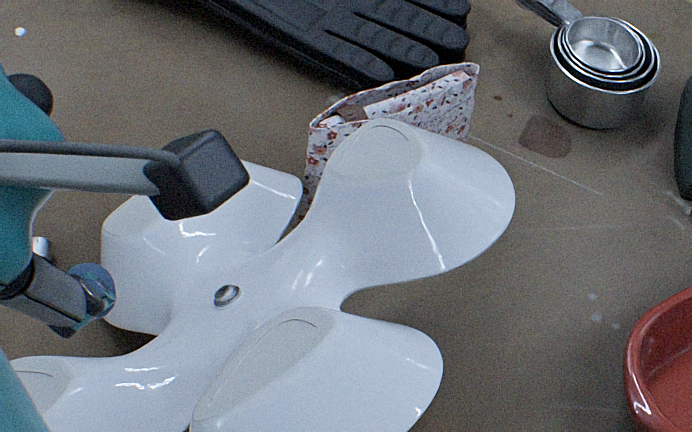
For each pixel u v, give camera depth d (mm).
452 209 740
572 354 934
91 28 1016
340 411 645
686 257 1016
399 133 778
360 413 647
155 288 804
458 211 741
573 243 998
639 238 1017
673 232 1029
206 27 1046
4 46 984
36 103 395
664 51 1159
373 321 686
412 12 1068
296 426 640
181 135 972
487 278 958
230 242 815
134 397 720
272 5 1026
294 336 664
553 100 1073
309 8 1036
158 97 989
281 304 738
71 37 1006
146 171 361
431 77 940
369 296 923
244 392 644
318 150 883
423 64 1038
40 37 998
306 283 753
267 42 1028
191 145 355
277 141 991
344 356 651
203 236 811
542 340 935
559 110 1073
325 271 759
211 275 787
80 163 362
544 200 1018
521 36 1127
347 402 646
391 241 748
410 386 660
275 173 870
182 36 1034
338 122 882
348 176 761
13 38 991
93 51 1002
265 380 643
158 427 718
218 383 657
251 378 651
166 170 353
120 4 1039
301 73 1039
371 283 756
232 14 1024
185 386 729
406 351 671
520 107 1074
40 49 991
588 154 1059
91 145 342
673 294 990
